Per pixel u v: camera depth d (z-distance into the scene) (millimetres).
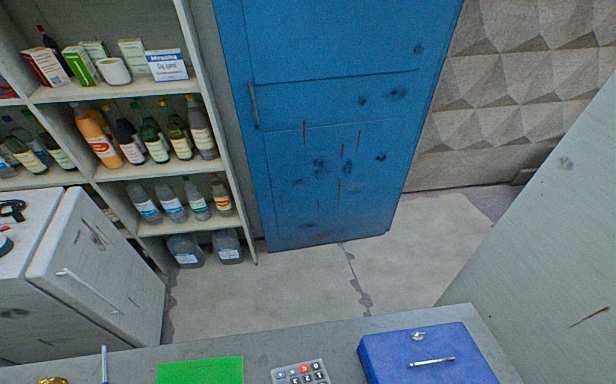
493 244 1112
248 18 979
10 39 971
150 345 1503
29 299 993
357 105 1307
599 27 1578
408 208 2365
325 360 611
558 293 889
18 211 1041
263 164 1459
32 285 939
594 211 748
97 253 1205
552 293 909
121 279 1350
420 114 1408
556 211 846
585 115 726
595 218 749
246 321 1745
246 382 585
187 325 1734
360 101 1295
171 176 1606
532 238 941
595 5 1495
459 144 2108
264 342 638
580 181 767
